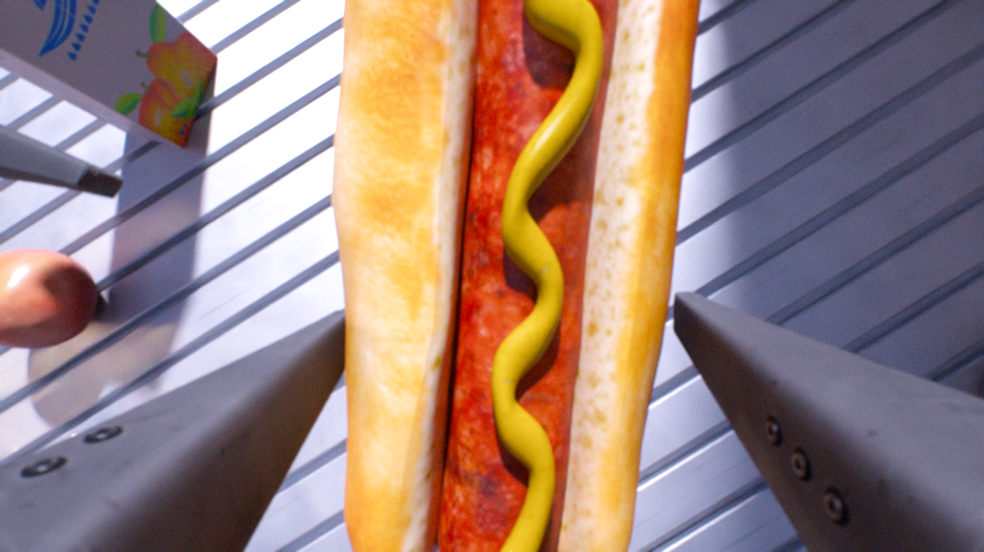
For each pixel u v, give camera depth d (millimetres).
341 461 416
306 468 430
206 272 449
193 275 450
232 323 453
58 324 403
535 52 80
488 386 85
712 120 423
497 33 82
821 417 55
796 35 438
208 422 61
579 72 78
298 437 81
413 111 79
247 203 453
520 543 82
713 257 409
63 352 452
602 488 89
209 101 471
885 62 415
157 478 51
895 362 386
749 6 432
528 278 83
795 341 73
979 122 414
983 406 52
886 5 421
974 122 414
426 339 81
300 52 478
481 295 87
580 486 92
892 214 400
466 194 91
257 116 464
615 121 86
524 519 82
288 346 87
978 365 380
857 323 392
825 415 54
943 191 398
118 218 469
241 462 64
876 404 54
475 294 88
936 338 385
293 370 80
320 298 436
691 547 383
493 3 83
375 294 85
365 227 85
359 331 90
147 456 54
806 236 405
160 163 467
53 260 410
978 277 391
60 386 448
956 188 398
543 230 83
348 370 96
